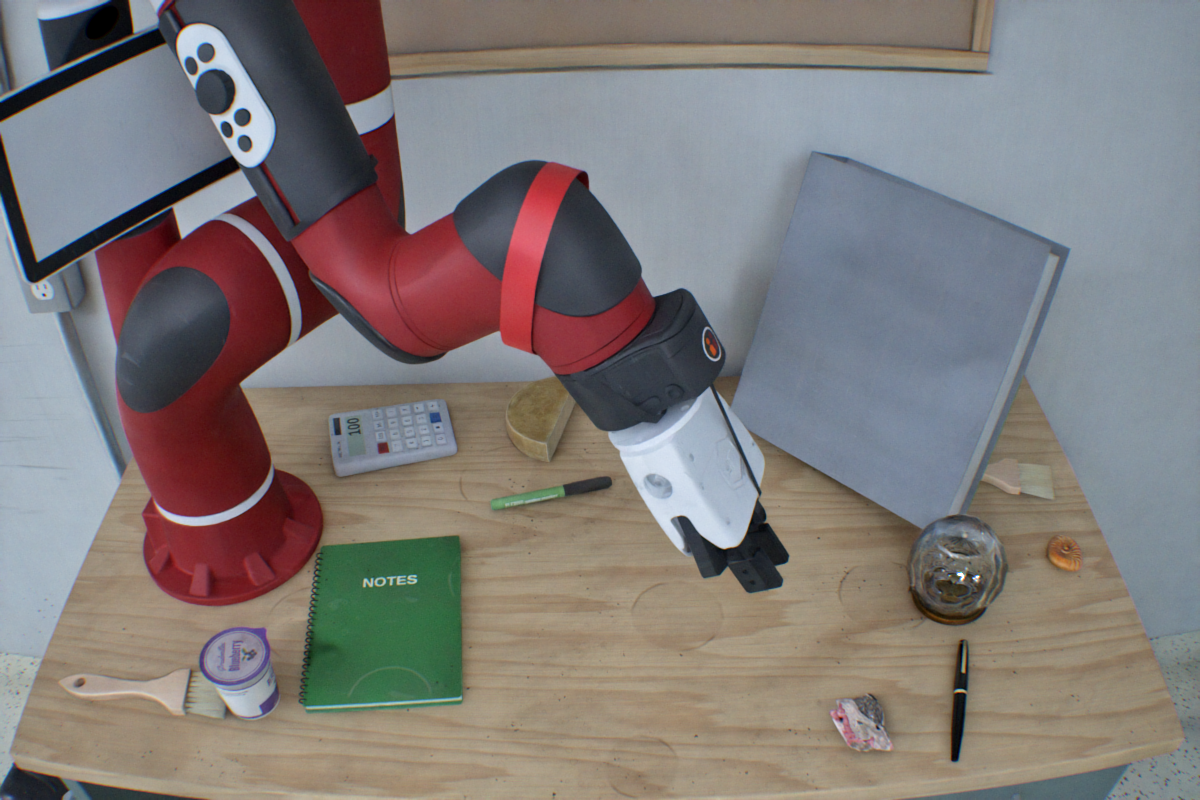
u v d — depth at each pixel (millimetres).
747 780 825
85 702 883
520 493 1106
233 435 941
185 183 847
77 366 1245
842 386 1068
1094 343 1269
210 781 822
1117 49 1022
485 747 860
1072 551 1001
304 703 883
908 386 1017
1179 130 1078
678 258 1197
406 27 1012
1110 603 953
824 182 1054
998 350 948
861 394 1054
